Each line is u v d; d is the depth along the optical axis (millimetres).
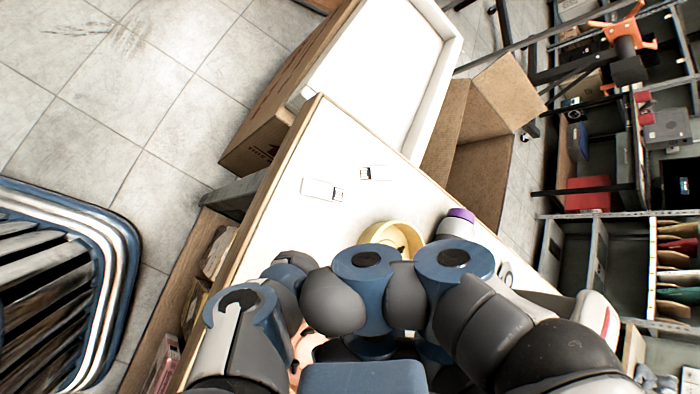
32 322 334
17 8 637
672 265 1431
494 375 53
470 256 79
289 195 228
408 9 686
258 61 1047
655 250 1378
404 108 635
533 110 901
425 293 76
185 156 890
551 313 56
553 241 2057
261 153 692
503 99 888
